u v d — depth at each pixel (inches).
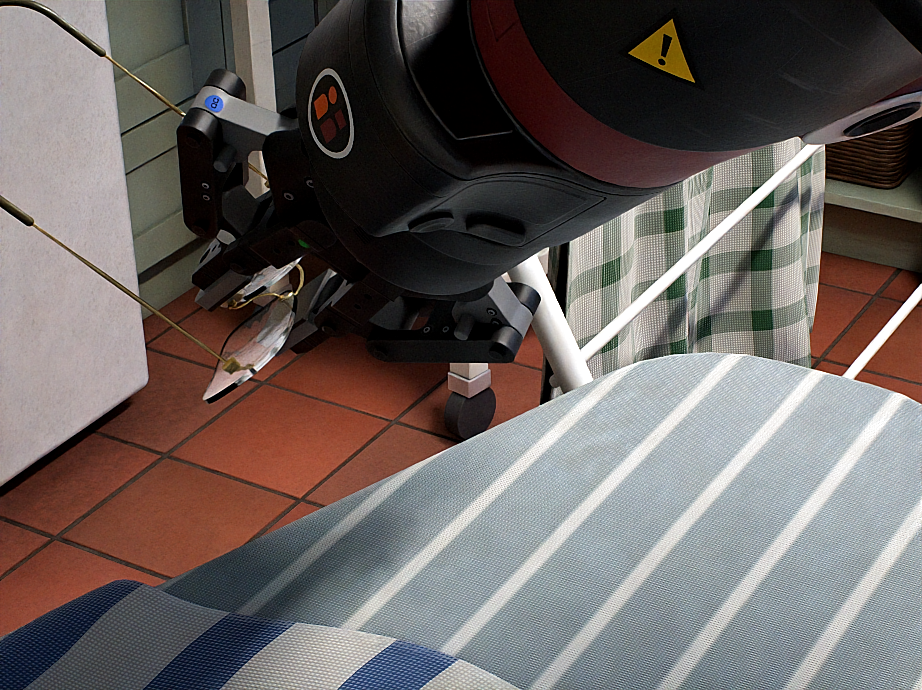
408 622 25.08
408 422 96.26
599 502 27.37
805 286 50.70
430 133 18.66
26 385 88.61
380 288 24.13
